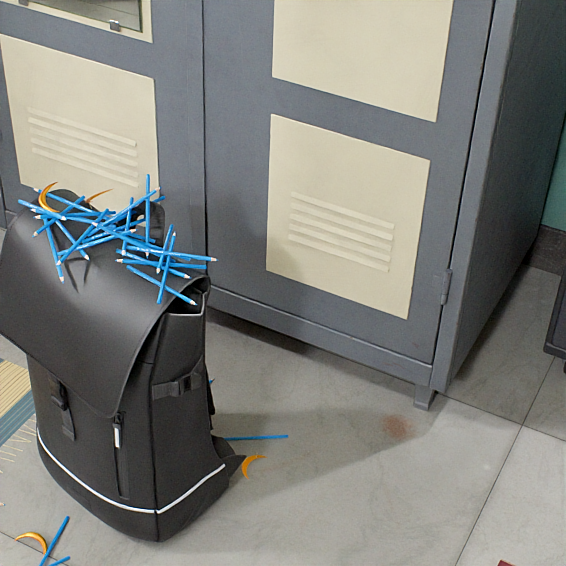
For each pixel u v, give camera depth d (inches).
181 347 50.43
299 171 61.06
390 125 56.43
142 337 49.31
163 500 56.98
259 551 59.56
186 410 54.24
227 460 60.57
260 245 65.98
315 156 59.90
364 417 68.35
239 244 66.81
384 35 53.49
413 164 57.02
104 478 56.54
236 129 61.68
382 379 71.28
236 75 59.48
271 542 60.10
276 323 69.23
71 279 51.93
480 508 62.72
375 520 61.67
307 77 57.16
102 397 50.70
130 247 50.67
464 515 62.25
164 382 51.35
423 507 62.60
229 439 66.15
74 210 54.37
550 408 69.73
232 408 68.49
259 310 69.31
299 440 66.49
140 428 53.05
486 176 55.70
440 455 65.98
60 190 55.46
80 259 52.23
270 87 58.82
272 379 70.83
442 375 64.74
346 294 64.69
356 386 70.63
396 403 69.50
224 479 60.74
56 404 55.20
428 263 60.41
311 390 70.14
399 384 70.96
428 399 68.24
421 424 68.06
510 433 67.75
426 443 66.74
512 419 68.77
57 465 59.79
